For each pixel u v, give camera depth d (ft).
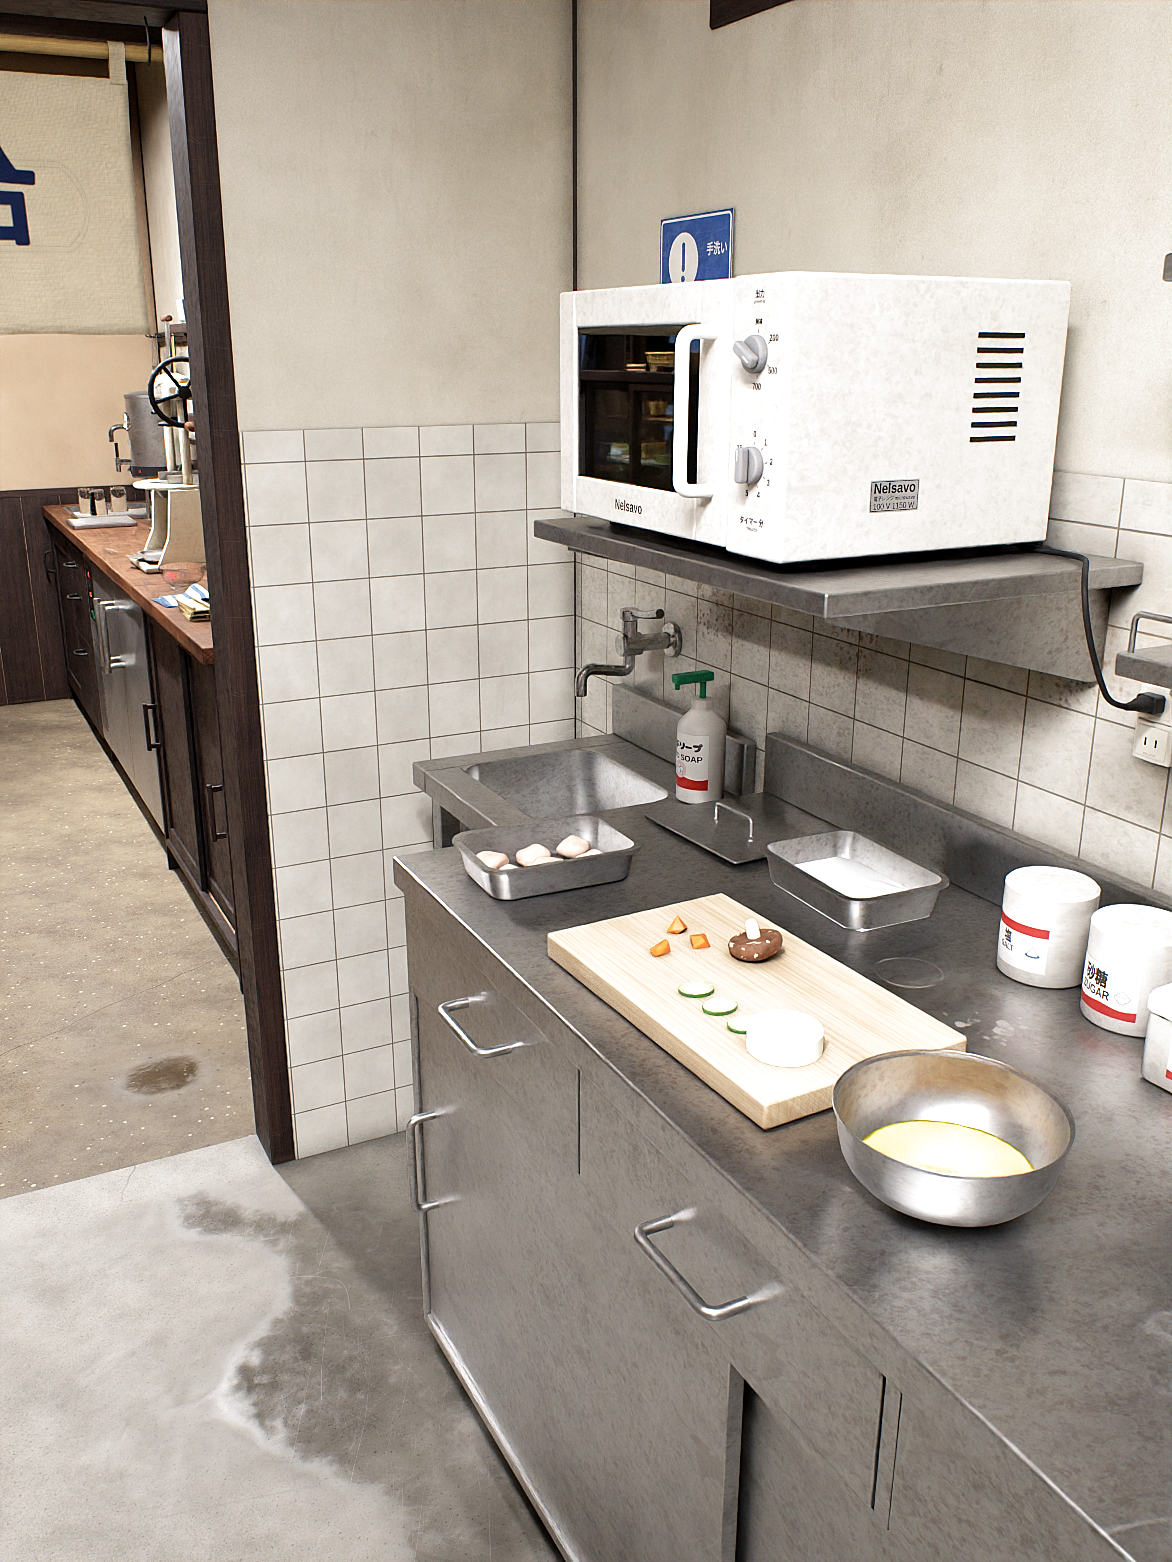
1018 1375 2.764
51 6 6.172
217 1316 6.945
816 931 4.892
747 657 6.527
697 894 5.226
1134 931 4.100
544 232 7.398
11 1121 8.707
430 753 7.950
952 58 4.798
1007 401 4.284
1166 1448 2.574
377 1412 6.314
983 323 4.153
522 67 7.089
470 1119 5.382
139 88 17.402
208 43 6.358
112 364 18.375
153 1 6.200
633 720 7.515
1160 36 4.033
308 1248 7.478
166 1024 9.972
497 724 8.103
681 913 4.823
